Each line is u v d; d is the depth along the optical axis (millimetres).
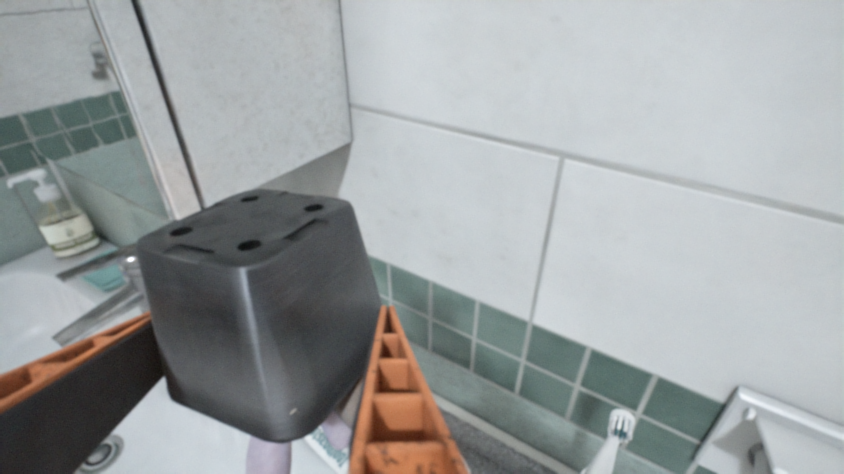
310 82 322
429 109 326
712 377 306
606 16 237
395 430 83
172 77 240
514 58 275
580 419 398
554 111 277
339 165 409
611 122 262
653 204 271
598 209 292
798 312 256
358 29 326
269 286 99
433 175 354
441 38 294
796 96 211
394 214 401
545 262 336
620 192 279
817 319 253
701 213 259
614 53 243
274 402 108
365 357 133
